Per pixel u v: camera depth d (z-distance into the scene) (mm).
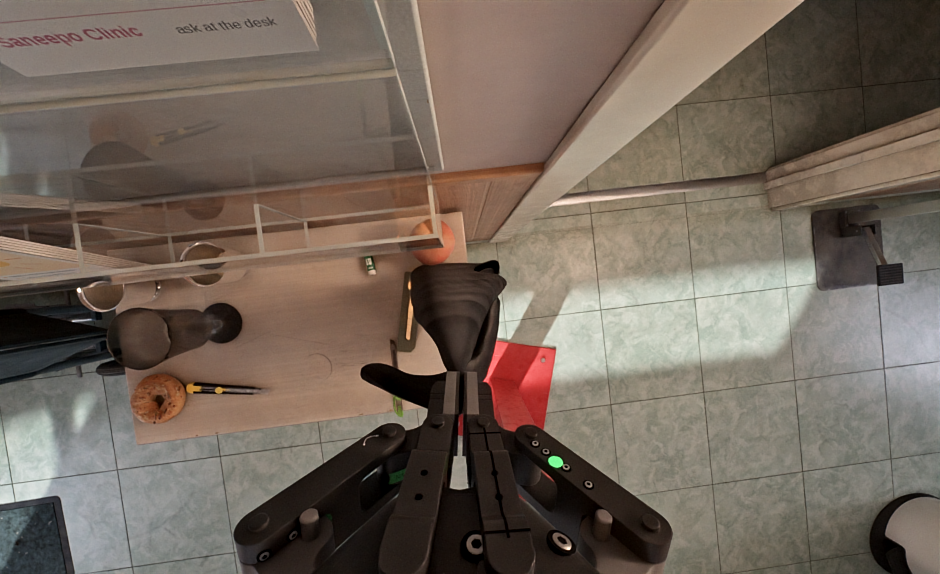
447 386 172
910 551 1480
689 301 1521
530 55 236
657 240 1507
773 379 1547
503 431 150
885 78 1526
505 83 267
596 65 257
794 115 1515
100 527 1450
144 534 1458
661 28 201
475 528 104
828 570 1585
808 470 1567
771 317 1538
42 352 791
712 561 1561
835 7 1508
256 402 671
